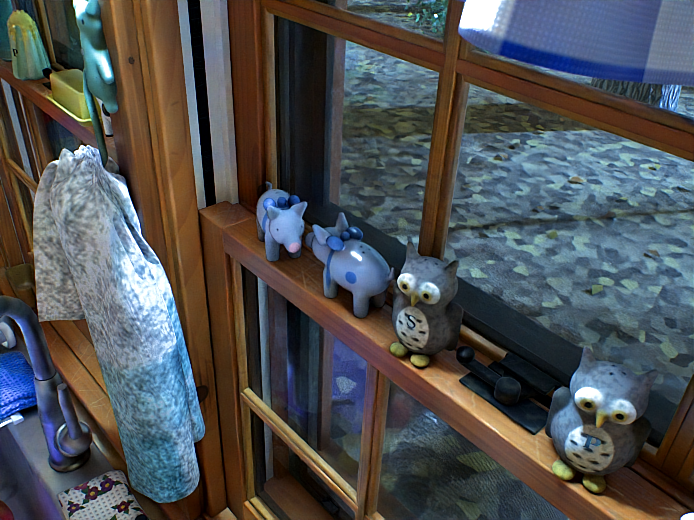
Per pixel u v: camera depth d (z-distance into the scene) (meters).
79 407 1.116
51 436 0.963
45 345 0.894
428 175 0.458
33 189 1.106
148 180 0.593
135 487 0.736
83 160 0.558
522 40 0.125
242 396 0.731
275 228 0.534
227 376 0.732
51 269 0.631
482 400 0.442
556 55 0.126
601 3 0.124
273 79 0.566
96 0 0.503
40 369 0.904
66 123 0.842
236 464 0.812
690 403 0.366
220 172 0.642
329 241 0.498
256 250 0.583
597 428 0.366
